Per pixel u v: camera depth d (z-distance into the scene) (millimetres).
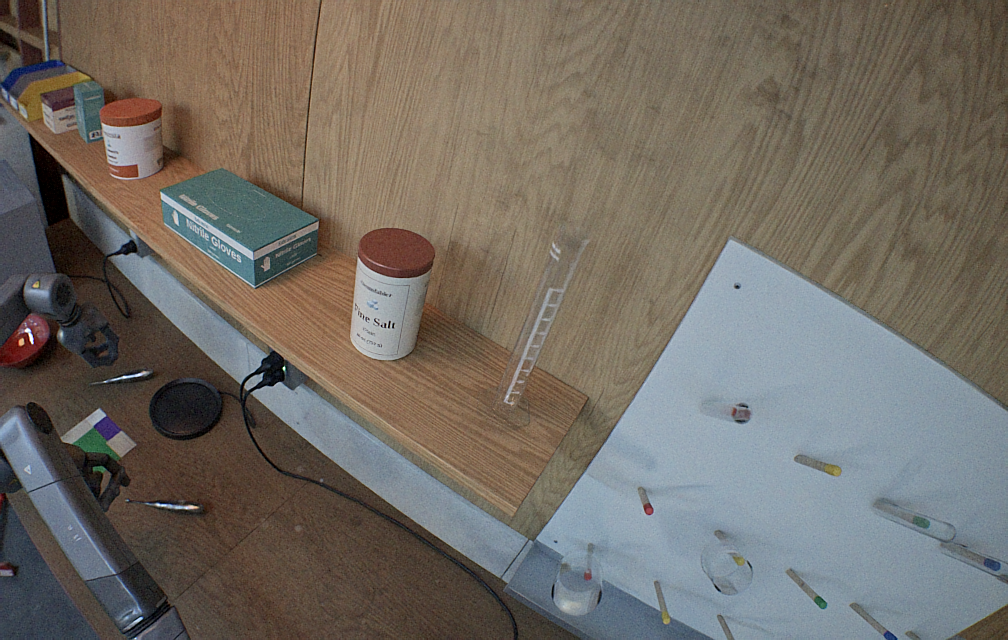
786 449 503
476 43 502
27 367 994
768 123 393
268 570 843
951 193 323
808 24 335
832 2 315
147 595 457
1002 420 346
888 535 467
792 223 420
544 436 568
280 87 678
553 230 561
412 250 552
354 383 563
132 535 800
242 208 677
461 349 653
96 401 1001
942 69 286
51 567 681
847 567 517
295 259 696
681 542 649
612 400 623
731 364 500
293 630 766
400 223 675
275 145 738
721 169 435
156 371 1128
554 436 571
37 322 1050
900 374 399
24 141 1309
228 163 825
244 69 701
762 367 481
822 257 417
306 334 604
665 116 441
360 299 559
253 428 1090
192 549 825
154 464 936
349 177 686
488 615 883
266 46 656
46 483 437
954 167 313
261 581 822
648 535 676
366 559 920
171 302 1214
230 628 732
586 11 430
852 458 462
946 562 431
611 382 612
